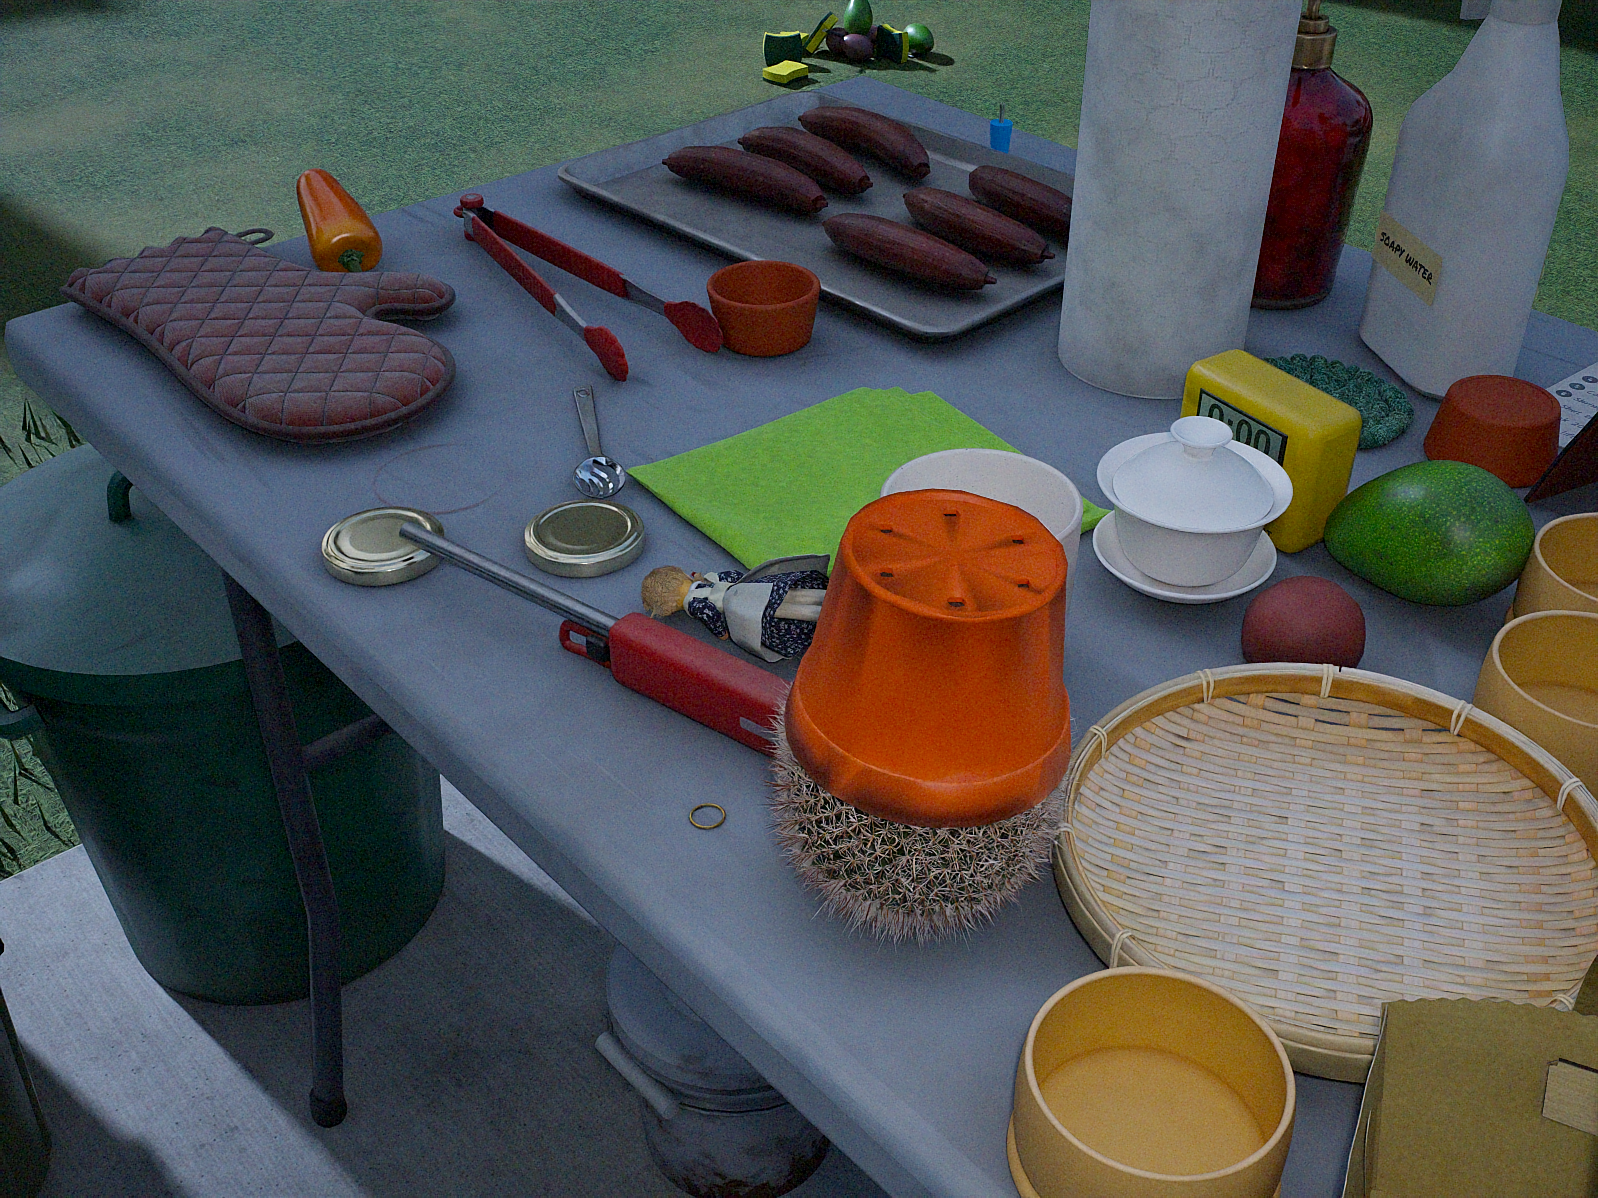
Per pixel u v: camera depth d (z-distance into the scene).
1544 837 0.651
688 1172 1.363
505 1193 1.386
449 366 0.965
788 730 0.591
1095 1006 0.553
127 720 1.308
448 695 0.742
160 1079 1.481
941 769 0.553
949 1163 0.544
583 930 1.629
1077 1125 0.541
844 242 1.121
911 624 0.531
